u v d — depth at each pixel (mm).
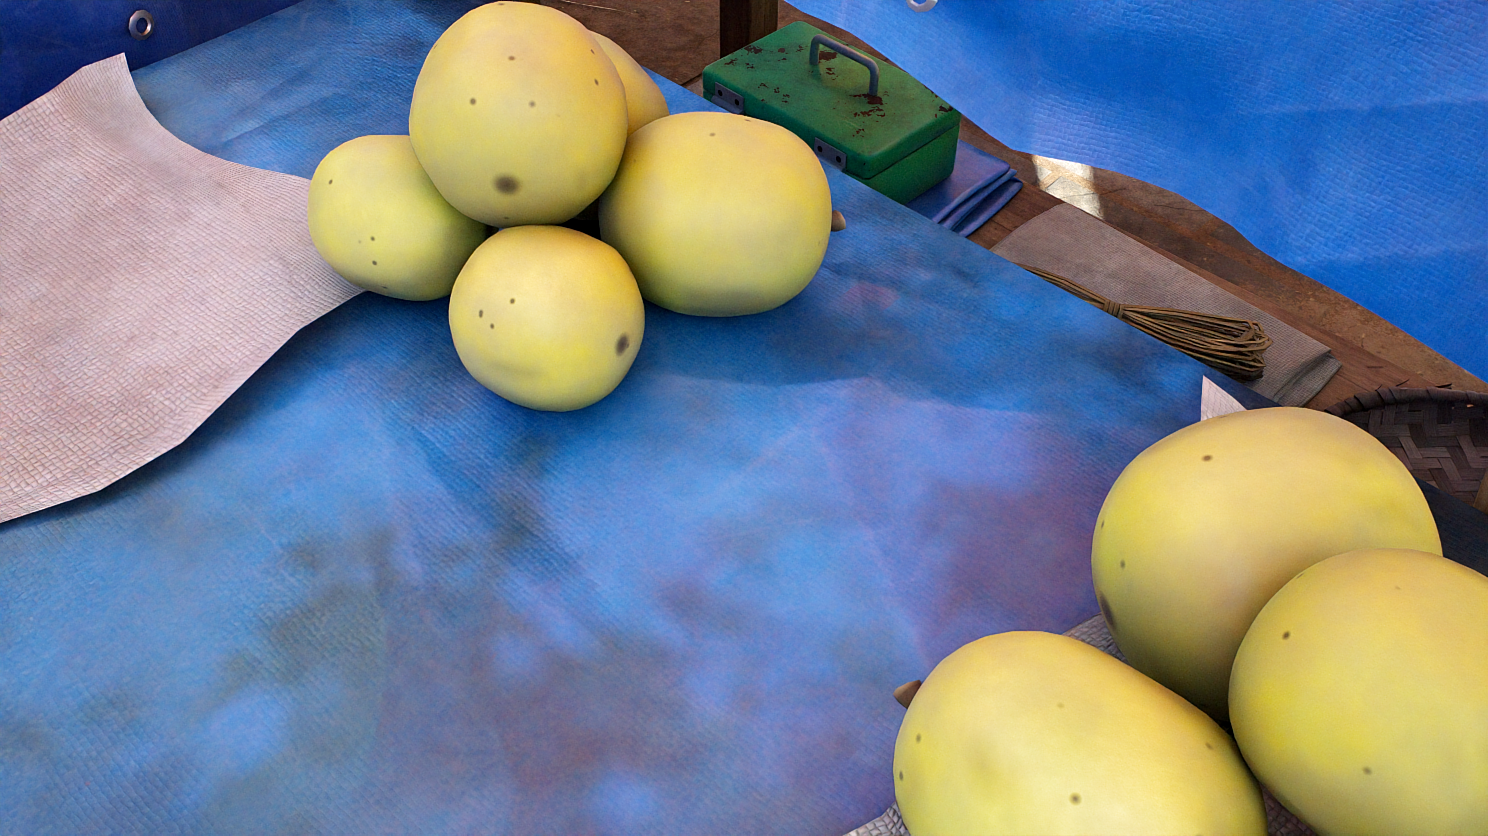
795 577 453
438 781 397
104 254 571
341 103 662
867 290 563
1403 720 292
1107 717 326
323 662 426
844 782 398
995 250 1101
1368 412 966
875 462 492
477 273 473
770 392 518
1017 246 1105
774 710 416
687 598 447
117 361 523
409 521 468
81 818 387
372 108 659
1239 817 319
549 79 461
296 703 415
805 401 515
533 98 459
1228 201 534
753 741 408
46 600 442
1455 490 932
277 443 495
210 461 488
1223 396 497
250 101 662
